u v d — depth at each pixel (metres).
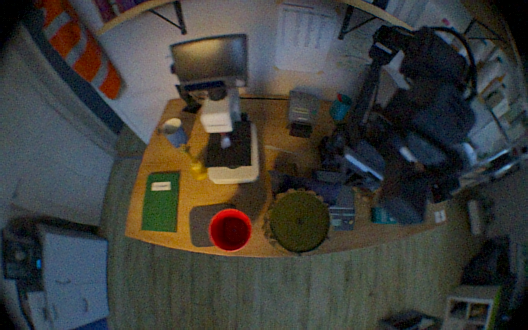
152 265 0.966
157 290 0.881
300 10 0.308
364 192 0.492
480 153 0.707
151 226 0.412
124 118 0.743
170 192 0.461
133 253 0.983
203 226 0.433
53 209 0.499
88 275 0.603
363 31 0.326
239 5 0.300
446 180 0.417
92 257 0.712
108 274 0.851
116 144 1.433
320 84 0.608
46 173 0.450
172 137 0.470
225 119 0.251
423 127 0.078
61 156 0.605
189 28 0.358
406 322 0.589
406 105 0.096
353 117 0.361
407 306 0.768
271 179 0.471
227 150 0.387
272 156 0.537
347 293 0.920
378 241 0.420
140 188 0.474
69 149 0.690
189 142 0.554
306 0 0.271
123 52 0.363
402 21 0.139
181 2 0.255
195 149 0.542
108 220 1.071
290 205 0.321
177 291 0.902
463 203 1.203
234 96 0.305
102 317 0.533
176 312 0.820
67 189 0.676
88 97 0.873
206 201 0.468
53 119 0.460
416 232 0.422
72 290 0.380
